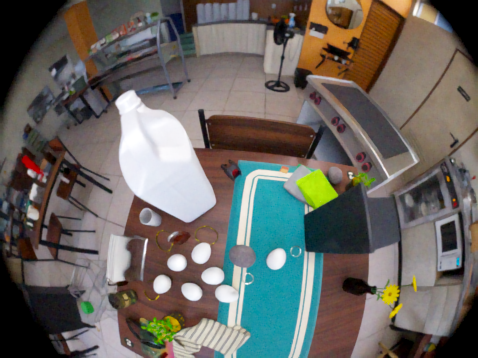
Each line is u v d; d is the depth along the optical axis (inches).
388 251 37.66
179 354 7.06
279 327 9.86
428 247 20.64
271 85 77.31
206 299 11.24
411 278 23.54
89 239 35.45
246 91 74.61
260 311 10.79
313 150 20.58
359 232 6.51
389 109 59.46
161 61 47.84
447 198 16.90
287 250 13.69
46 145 57.03
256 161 18.30
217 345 8.44
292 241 14.11
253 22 75.49
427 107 29.64
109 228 39.08
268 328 9.83
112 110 72.57
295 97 74.23
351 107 30.01
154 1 47.56
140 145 5.23
